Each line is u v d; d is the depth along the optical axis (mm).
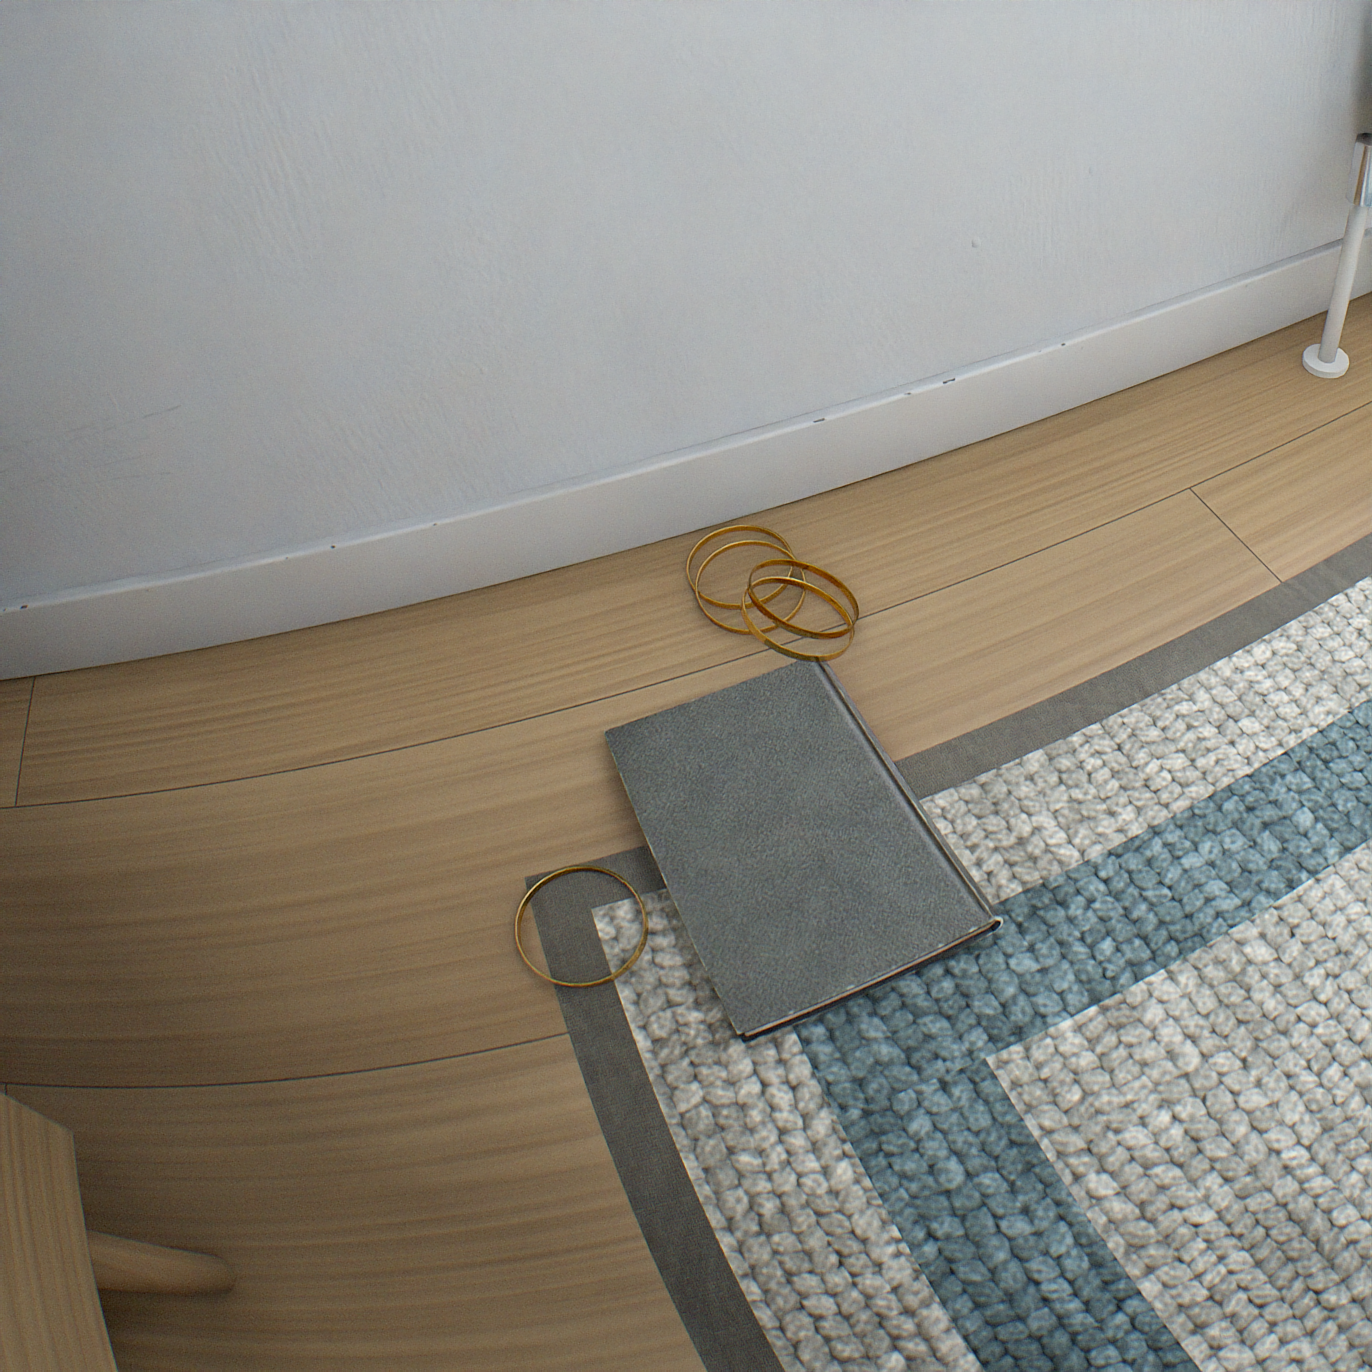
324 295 471
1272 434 713
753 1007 339
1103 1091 317
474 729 482
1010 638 561
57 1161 115
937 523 645
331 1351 153
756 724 487
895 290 639
